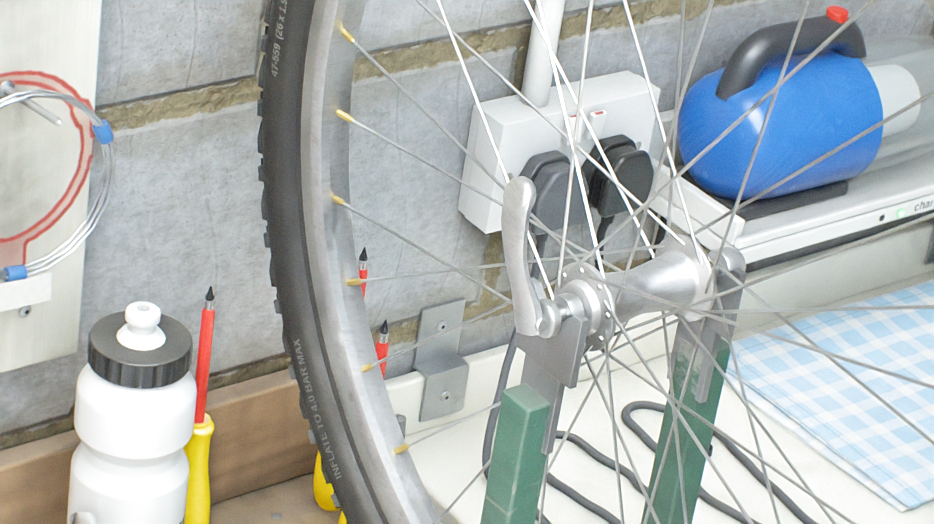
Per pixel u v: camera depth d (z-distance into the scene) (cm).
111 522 150.2
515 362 183.2
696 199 177.1
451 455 178.4
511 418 122.8
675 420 127.5
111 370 145.6
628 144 174.2
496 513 125.6
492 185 169.3
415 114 166.3
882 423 189.3
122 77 149.1
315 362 146.5
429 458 177.7
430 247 173.7
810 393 191.5
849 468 183.6
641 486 123.5
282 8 140.5
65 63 140.8
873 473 182.6
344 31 139.7
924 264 211.6
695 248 124.3
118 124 150.6
